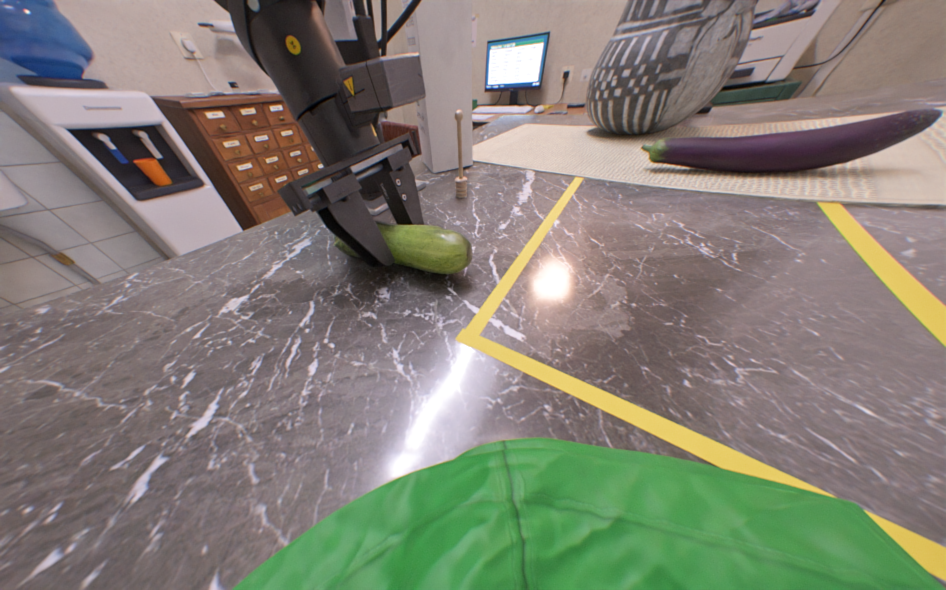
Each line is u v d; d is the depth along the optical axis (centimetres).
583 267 26.7
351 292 26.3
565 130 70.7
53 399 19.7
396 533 12.4
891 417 15.6
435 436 15.6
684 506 12.7
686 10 46.4
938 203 29.2
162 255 158.9
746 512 12.6
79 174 132.7
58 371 21.5
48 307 27.3
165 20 140.8
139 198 122.2
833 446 14.6
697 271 25.0
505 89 197.9
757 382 17.0
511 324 21.7
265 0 17.8
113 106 112.8
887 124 32.9
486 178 48.8
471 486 12.7
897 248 25.4
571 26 178.5
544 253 29.1
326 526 12.7
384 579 11.4
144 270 31.6
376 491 13.6
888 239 26.4
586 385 17.3
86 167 117.6
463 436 15.4
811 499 12.9
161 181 127.6
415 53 18.0
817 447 14.6
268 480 14.6
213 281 29.2
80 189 133.2
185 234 137.1
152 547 13.3
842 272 23.7
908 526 12.7
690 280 24.2
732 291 22.9
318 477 14.5
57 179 128.8
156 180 126.9
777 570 11.4
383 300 25.0
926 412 15.8
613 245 29.3
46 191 127.8
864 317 20.3
